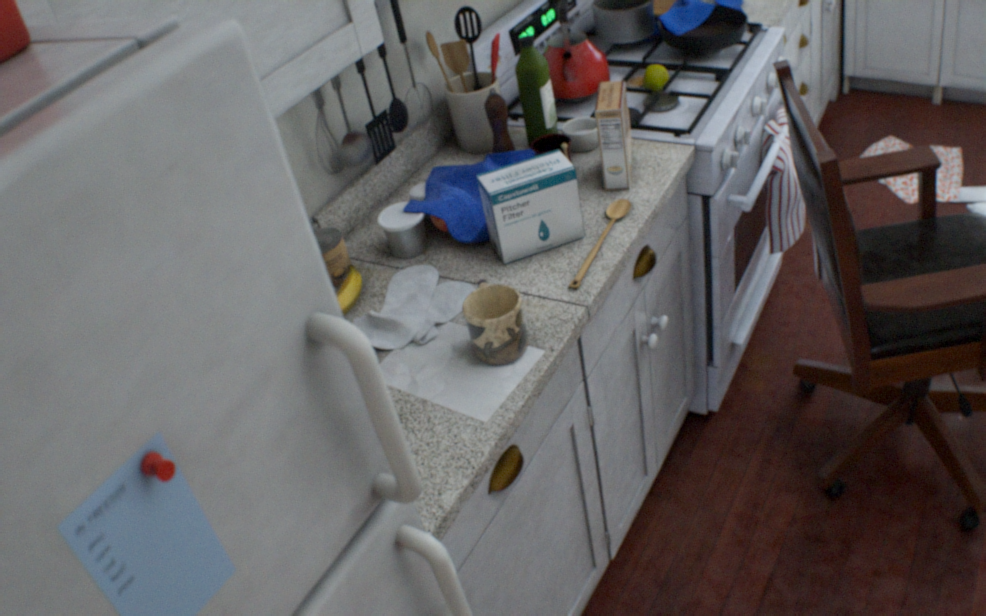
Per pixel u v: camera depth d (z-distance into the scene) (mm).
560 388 1512
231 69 559
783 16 2474
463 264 1648
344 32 1246
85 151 471
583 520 1775
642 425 1978
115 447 527
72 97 492
